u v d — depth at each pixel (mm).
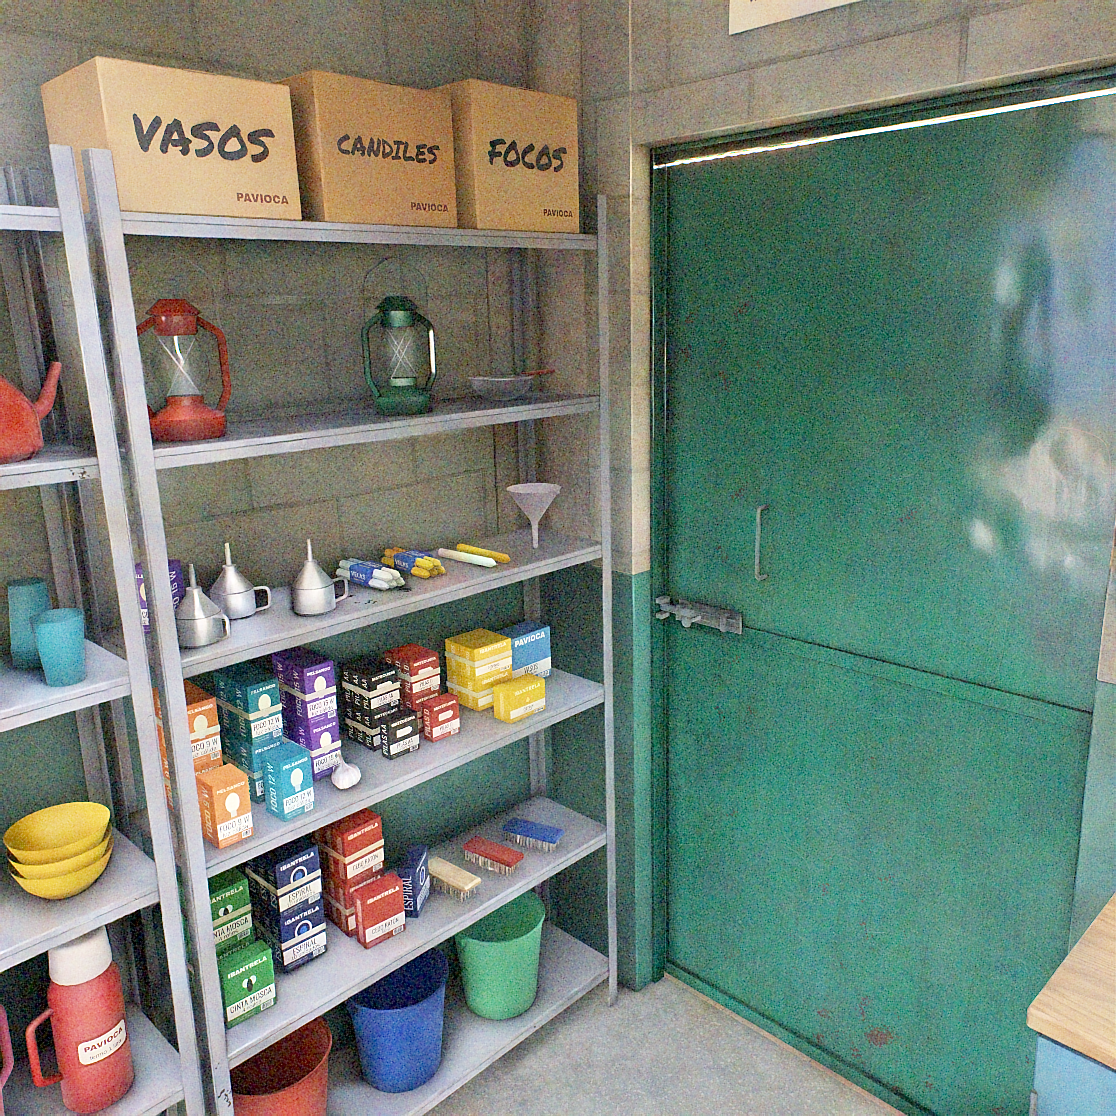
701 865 2501
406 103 1707
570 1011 2539
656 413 2262
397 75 1999
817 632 2120
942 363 1817
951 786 1970
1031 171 1654
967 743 1927
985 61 1567
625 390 2222
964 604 1876
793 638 2161
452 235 1812
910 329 1847
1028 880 1896
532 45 2222
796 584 2134
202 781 1690
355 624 1793
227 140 1493
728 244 2091
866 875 2154
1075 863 1827
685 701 2431
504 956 2284
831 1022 2304
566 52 2157
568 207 2018
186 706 1708
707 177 2096
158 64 1673
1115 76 1521
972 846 1964
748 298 2081
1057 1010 1300
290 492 1971
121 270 1407
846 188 1884
